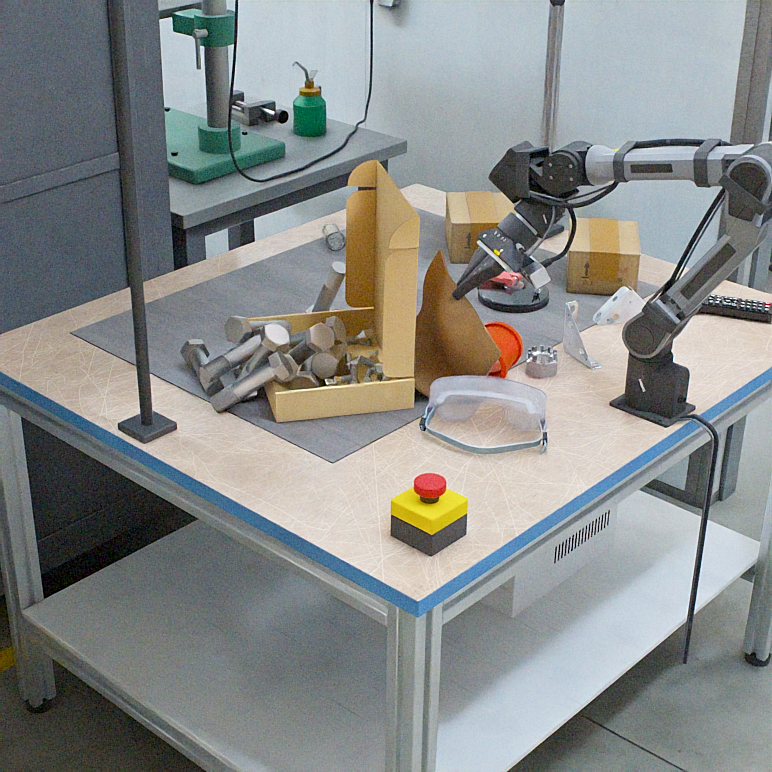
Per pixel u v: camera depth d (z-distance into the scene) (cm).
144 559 249.4
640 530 259.8
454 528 169.0
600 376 210.4
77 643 227.8
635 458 189.2
